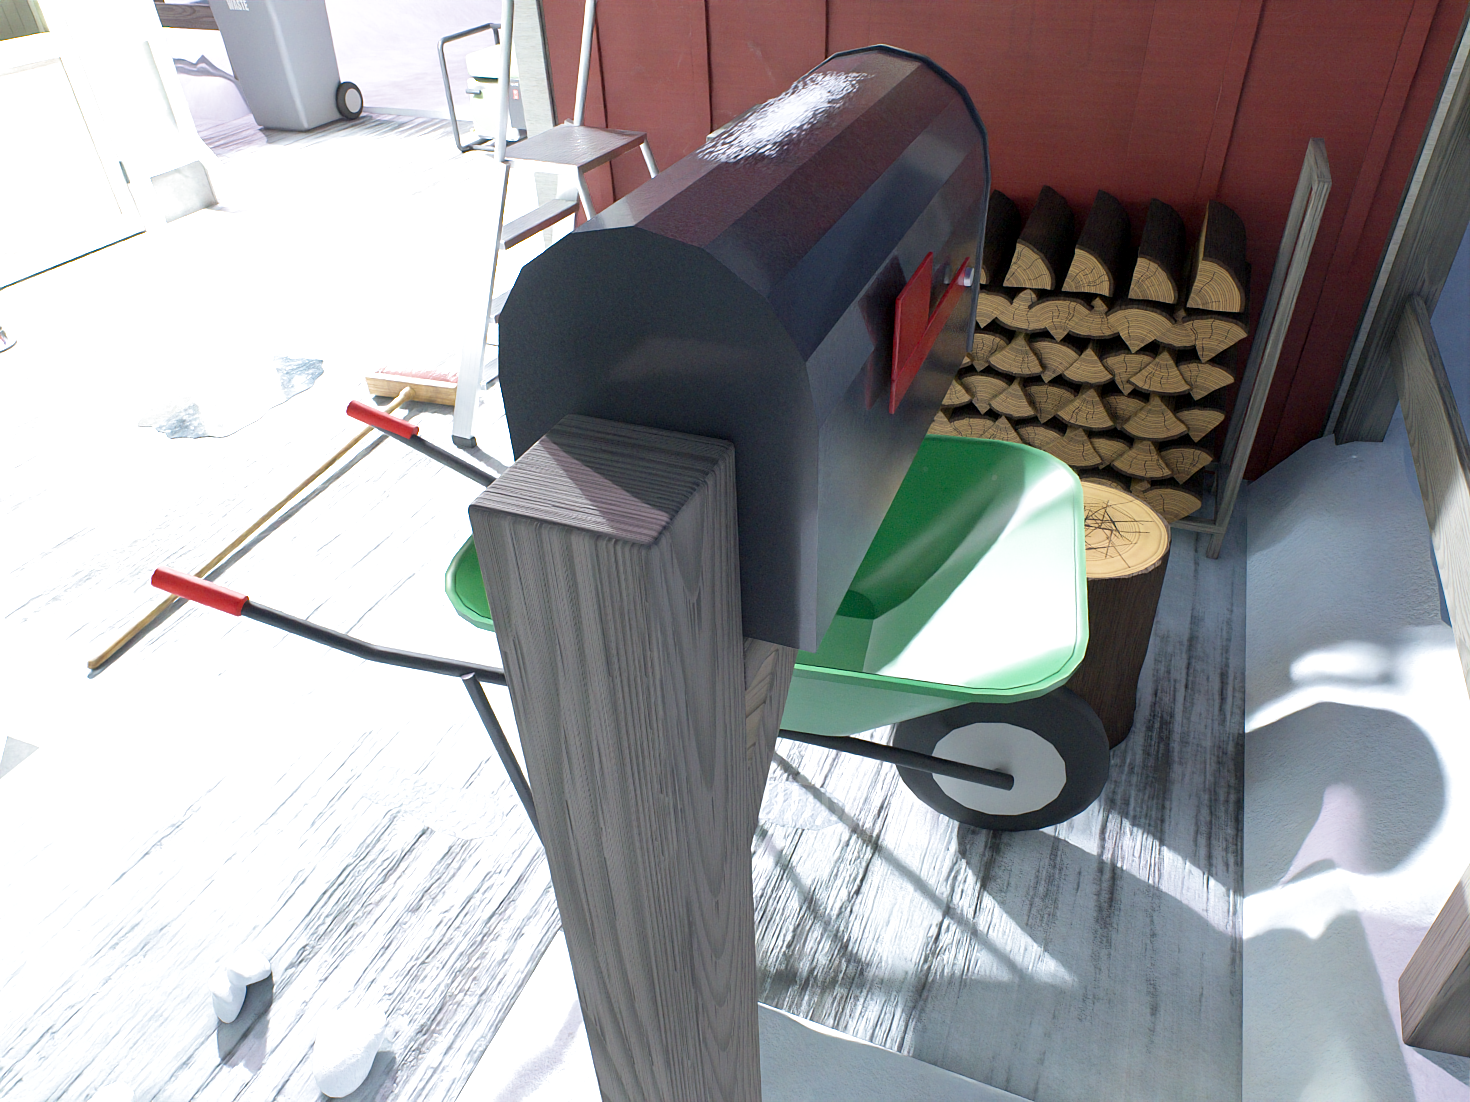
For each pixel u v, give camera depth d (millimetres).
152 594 2345
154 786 1879
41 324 3628
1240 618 2167
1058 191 2377
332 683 2087
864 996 1509
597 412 489
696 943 562
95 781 1890
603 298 451
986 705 1558
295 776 1888
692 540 437
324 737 1965
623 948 587
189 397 3132
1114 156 2292
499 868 1710
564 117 2732
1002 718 1564
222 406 3078
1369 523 2096
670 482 436
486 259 2487
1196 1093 1385
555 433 473
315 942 1607
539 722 493
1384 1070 1252
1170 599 2224
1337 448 2362
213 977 1520
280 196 4769
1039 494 1598
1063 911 1614
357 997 1530
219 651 2177
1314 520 2176
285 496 2599
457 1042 1469
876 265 514
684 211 444
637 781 491
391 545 2474
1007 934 1584
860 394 506
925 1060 1431
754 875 1684
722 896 592
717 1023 638
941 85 688
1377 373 2254
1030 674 1274
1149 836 1724
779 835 1748
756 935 1595
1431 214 2053
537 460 454
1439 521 1649
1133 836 1725
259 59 5496
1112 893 1638
